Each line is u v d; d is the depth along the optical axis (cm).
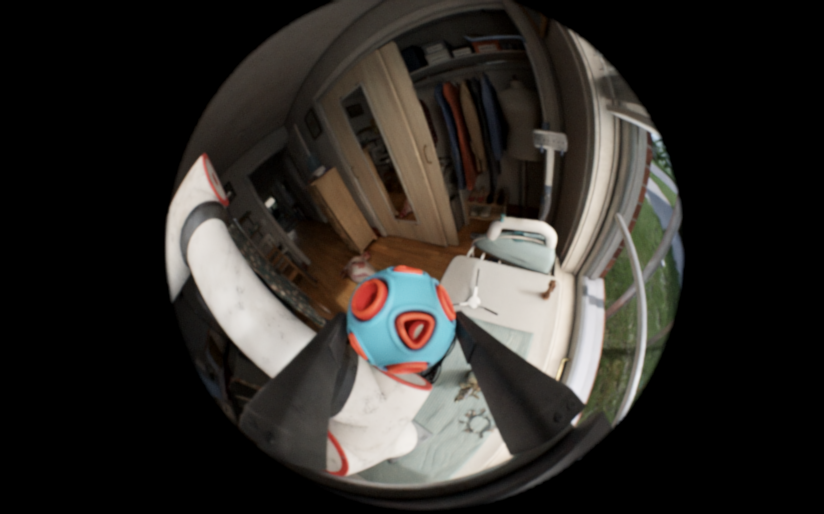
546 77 26.9
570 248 43.9
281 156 230.4
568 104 26.6
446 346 7.5
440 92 83.0
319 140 139.7
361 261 180.4
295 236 404.3
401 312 6.6
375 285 7.9
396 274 8.0
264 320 9.0
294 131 119.3
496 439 13.2
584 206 32.2
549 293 30.5
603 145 15.3
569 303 41.9
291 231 471.1
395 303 6.6
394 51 47.2
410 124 94.9
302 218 439.4
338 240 270.8
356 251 227.2
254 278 10.8
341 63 52.6
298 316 169.7
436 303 7.3
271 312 10.3
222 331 63.6
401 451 12.6
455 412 21.4
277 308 11.6
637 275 9.8
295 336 11.2
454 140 110.5
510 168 143.5
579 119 22.9
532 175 133.7
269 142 130.0
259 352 6.9
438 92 80.6
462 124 103.7
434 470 9.1
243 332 6.4
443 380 27.7
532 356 24.8
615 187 18.5
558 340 35.6
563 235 59.6
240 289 7.9
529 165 128.1
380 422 10.4
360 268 169.8
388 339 6.0
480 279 43.4
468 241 174.9
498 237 44.6
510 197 168.9
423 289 7.5
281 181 367.2
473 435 15.8
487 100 69.4
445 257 169.5
